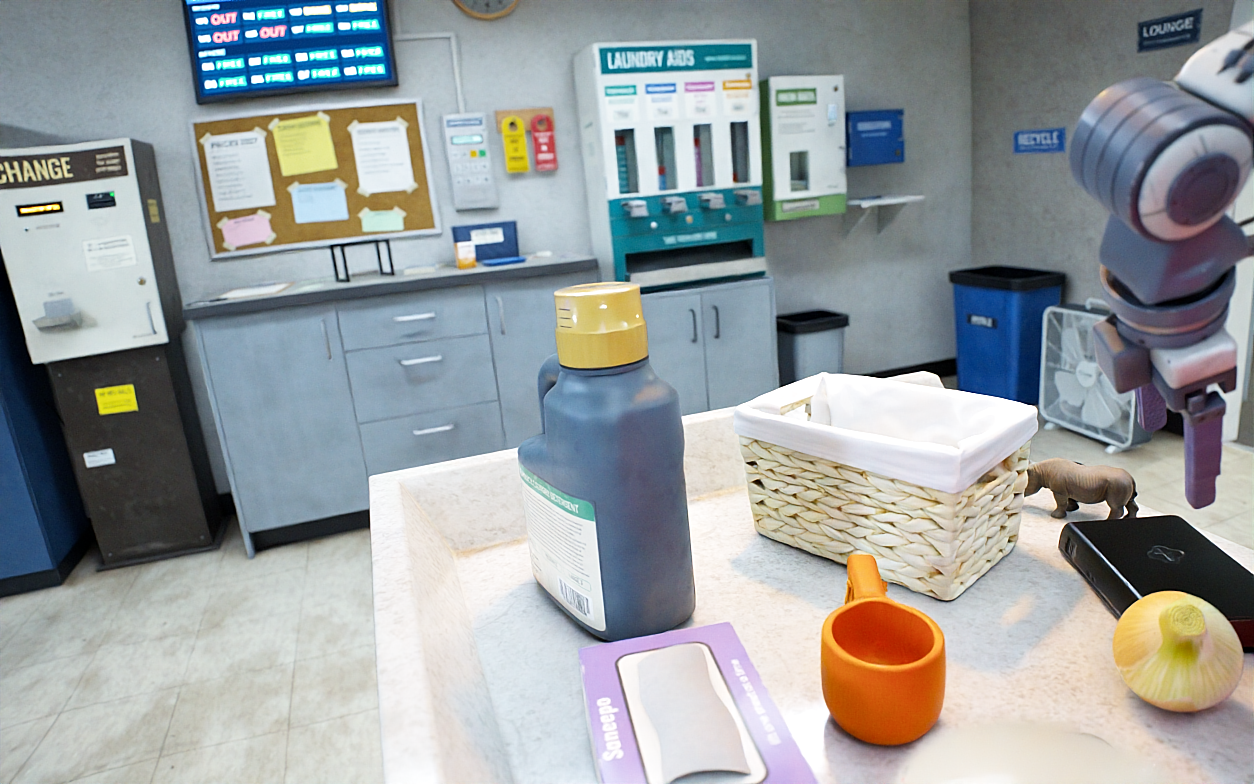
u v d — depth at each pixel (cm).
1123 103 35.1
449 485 84.0
